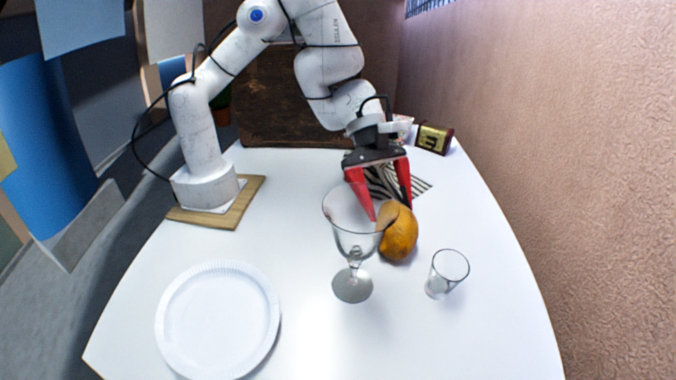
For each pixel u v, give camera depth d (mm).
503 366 239
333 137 703
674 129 91
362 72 3143
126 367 193
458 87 1021
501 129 666
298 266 389
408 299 344
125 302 281
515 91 565
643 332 110
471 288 354
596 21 190
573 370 230
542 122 457
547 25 349
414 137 836
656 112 120
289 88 611
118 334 231
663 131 112
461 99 993
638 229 172
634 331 129
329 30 315
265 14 281
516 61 533
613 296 201
